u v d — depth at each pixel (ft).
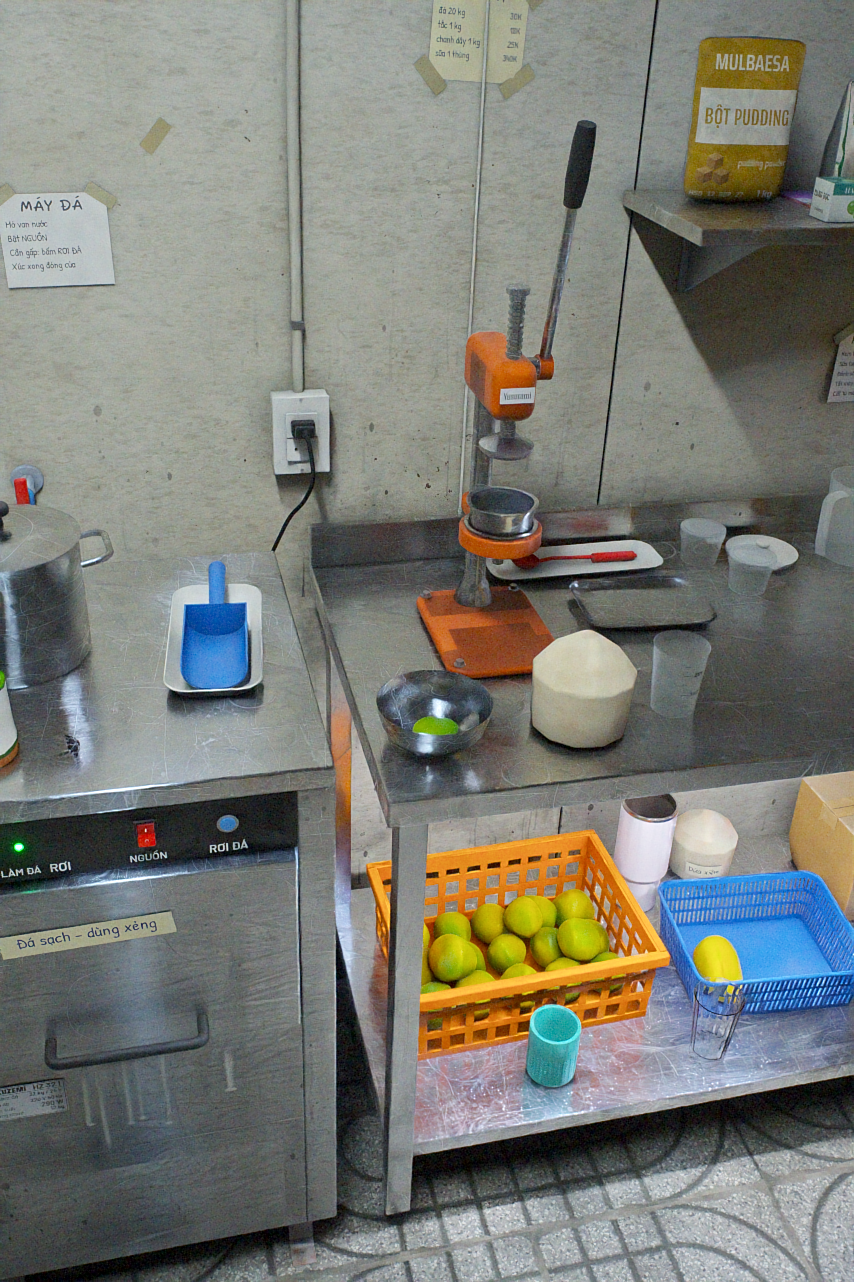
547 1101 6.004
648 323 6.060
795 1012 6.565
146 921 4.492
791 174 5.837
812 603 6.031
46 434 5.640
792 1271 5.923
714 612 5.814
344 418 5.942
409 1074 5.496
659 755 4.853
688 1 5.323
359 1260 5.896
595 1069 6.186
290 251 5.438
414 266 5.640
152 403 5.682
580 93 5.417
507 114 5.390
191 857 4.464
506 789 4.631
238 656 4.936
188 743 4.477
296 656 5.041
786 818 8.114
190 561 5.761
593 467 6.405
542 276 5.808
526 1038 6.332
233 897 4.538
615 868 6.802
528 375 4.860
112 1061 4.631
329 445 5.871
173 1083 5.052
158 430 5.755
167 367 5.613
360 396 5.903
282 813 4.458
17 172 5.051
